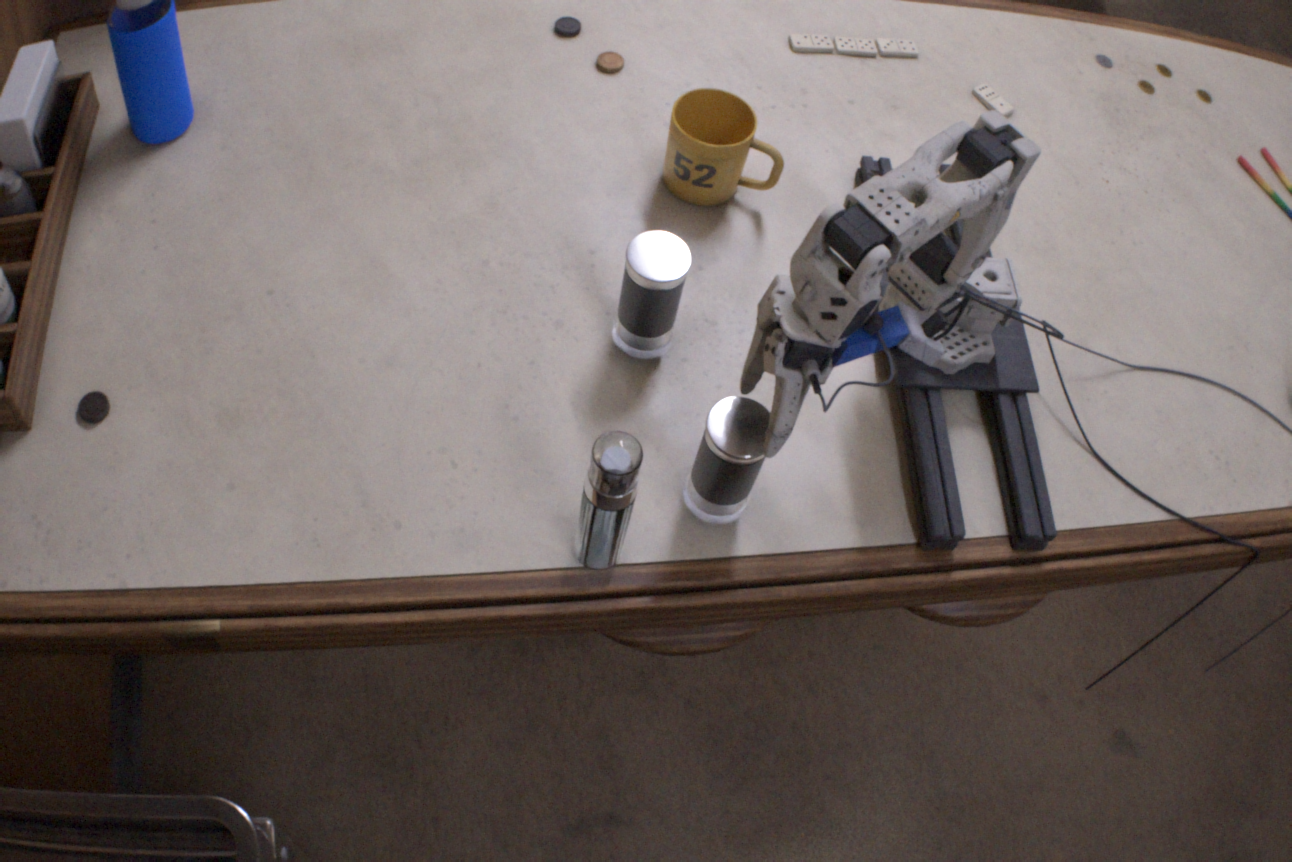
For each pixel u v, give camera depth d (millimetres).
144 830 634
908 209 750
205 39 1147
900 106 1209
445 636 905
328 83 1128
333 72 1137
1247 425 1060
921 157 780
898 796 1602
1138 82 1306
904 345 781
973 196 768
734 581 915
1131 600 1803
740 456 838
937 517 927
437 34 1180
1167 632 1781
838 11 1280
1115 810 1621
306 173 1065
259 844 613
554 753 1578
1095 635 1764
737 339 1027
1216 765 1671
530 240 1054
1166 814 1623
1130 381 1064
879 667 1698
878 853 1558
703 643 1212
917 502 957
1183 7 2721
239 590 858
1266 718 1721
